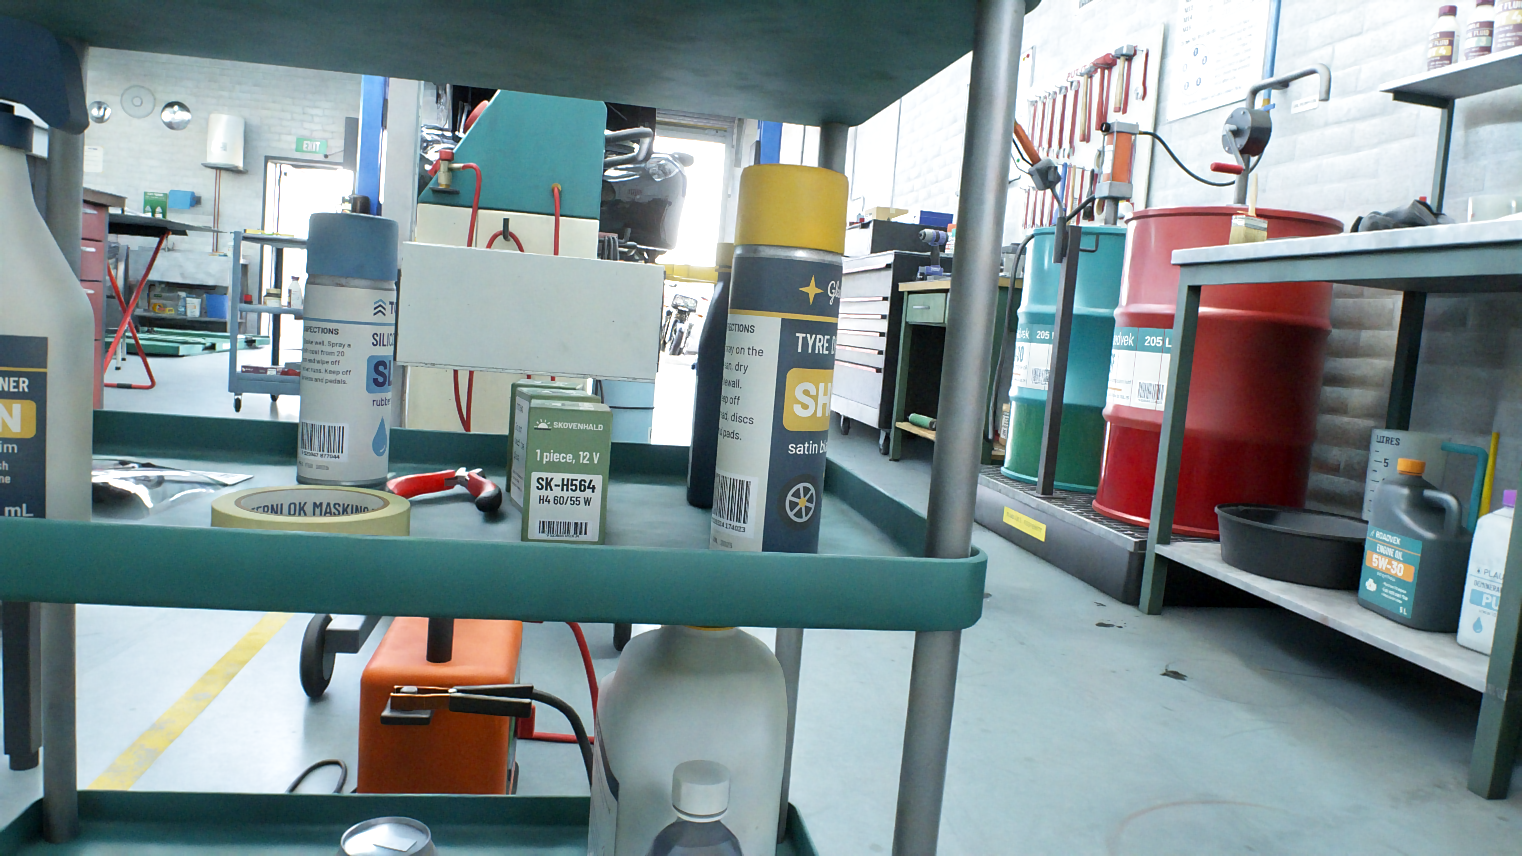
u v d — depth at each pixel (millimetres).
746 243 553
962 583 510
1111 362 2881
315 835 841
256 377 4680
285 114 11365
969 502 519
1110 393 2852
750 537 559
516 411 705
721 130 12203
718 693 652
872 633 2091
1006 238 5213
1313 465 2903
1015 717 1679
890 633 2101
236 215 11388
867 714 1641
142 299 11301
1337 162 2876
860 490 767
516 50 682
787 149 11397
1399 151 2645
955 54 606
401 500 577
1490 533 1636
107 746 1283
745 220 555
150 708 1412
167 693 1470
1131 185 3198
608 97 812
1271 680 1978
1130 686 1881
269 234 4729
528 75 755
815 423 561
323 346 703
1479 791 1479
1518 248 1476
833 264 556
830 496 849
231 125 10955
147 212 11132
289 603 450
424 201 2159
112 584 435
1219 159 3443
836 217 553
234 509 516
